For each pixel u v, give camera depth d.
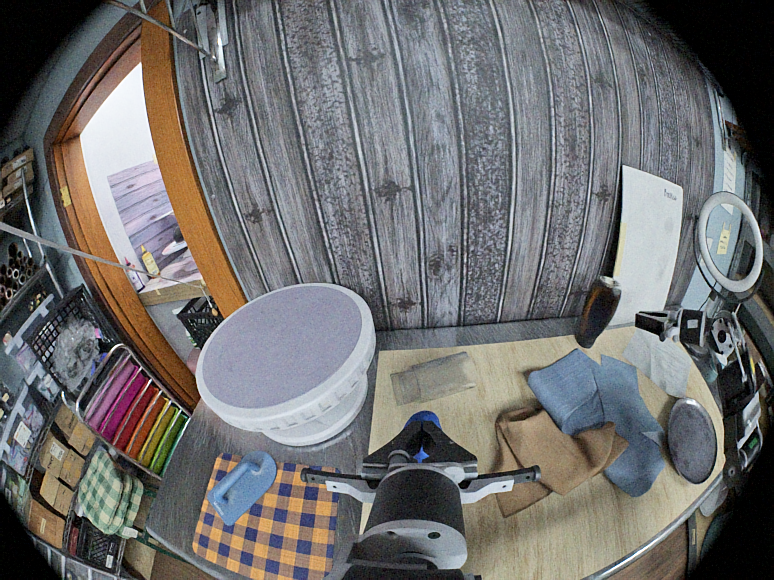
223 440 0.404
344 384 0.309
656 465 0.178
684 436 0.171
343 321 0.393
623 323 0.456
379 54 0.265
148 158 0.843
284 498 0.311
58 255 0.555
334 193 0.432
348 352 0.338
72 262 0.578
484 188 0.398
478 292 0.536
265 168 0.405
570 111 0.265
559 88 0.243
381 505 0.109
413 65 0.274
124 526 0.352
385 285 0.548
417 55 0.261
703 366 0.241
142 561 0.471
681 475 0.119
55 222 0.439
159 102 0.274
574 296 0.508
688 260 0.351
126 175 0.729
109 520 0.298
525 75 0.248
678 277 0.396
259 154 0.387
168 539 0.213
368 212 0.450
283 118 0.344
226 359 0.359
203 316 0.933
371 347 0.363
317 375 0.312
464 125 0.333
